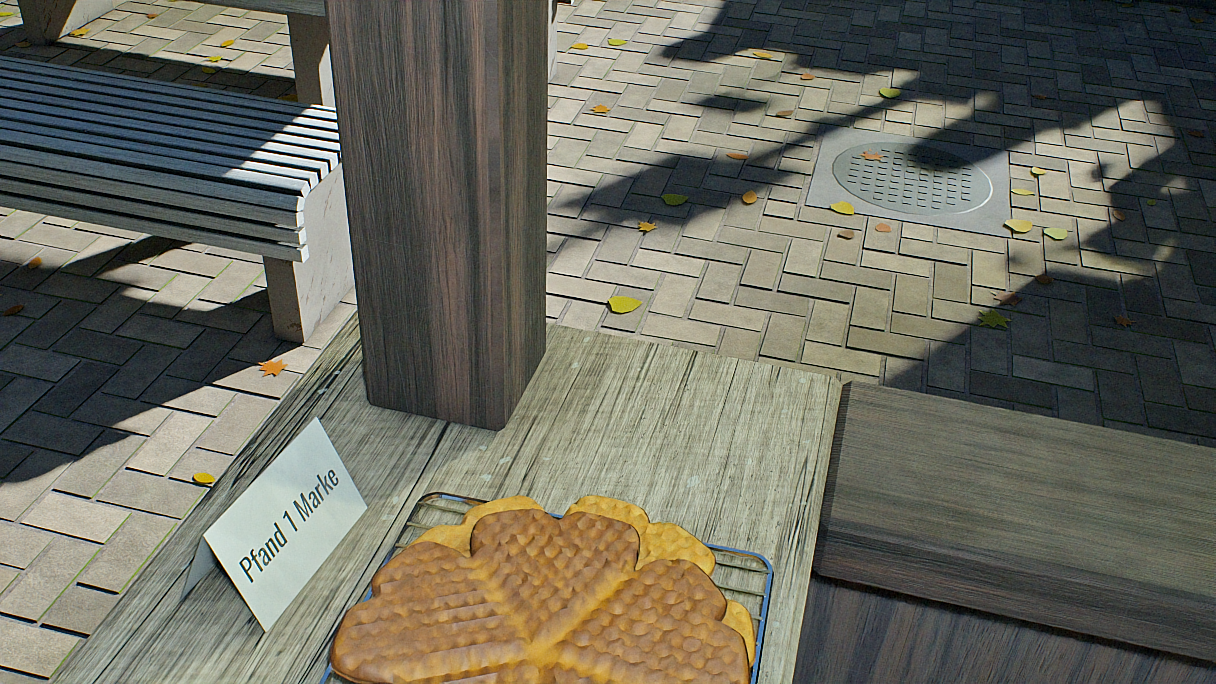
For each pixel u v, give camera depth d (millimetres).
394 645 473
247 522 526
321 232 2807
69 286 2997
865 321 3015
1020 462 649
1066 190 3676
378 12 518
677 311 3021
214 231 2665
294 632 530
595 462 634
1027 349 2943
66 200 2715
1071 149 3932
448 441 643
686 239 3328
